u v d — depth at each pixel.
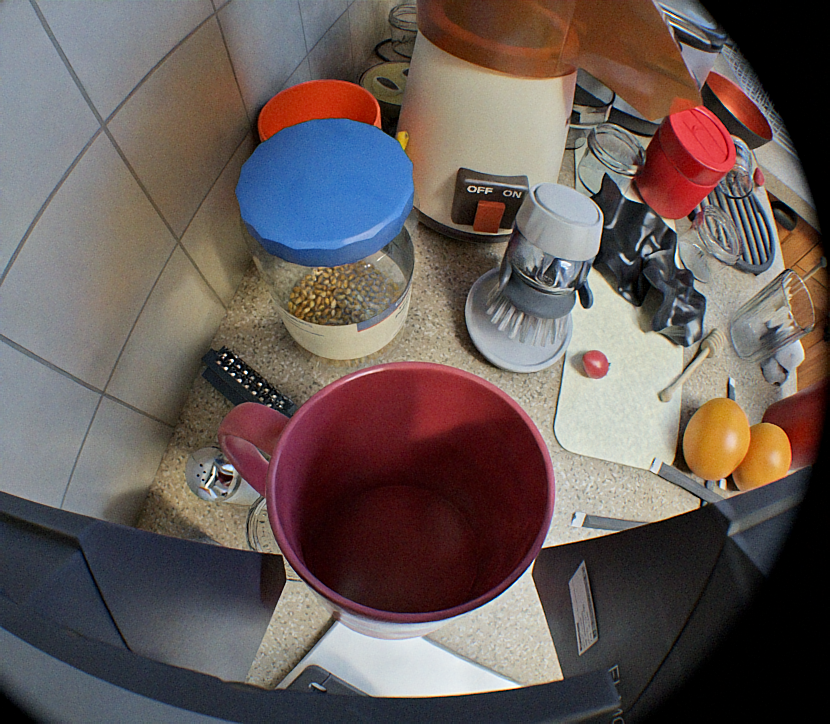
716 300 0.337
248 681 0.259
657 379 0.315
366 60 0.490
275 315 0.369
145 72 0.182
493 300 0.305
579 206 0.229
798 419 0.220
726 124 0.372
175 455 0.332
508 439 0.136
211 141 0.266
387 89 0.395
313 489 0.164
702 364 0.316
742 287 0.339
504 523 0.147
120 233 0.216
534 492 0.119
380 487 0.210
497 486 0.153
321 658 0.256
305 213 0.197
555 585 0.091
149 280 0.256
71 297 0.194
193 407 0.345
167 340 0.297
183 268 0.289
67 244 0.180
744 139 0.361
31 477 0.187
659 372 0.316
